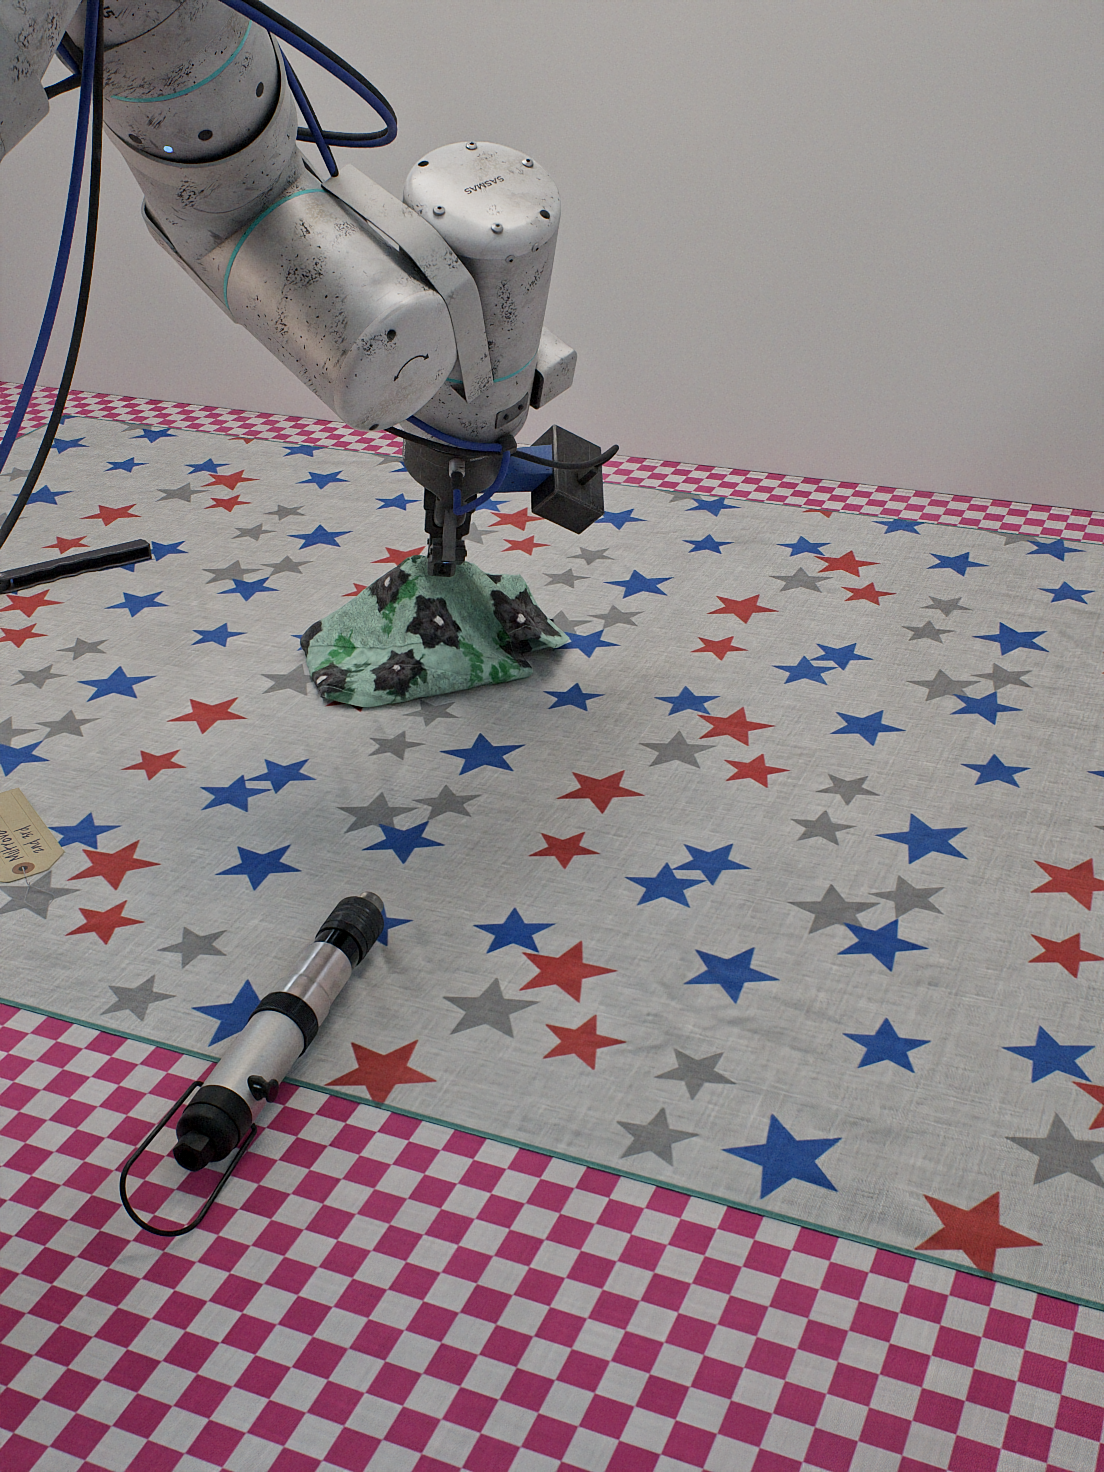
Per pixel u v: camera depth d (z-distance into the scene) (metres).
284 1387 0.777
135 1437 0.756
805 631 1.448
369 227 1.058
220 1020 1.009
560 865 1.144
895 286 1.642
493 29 1.682
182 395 2.034
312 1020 0.968
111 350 2.045
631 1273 0.831
